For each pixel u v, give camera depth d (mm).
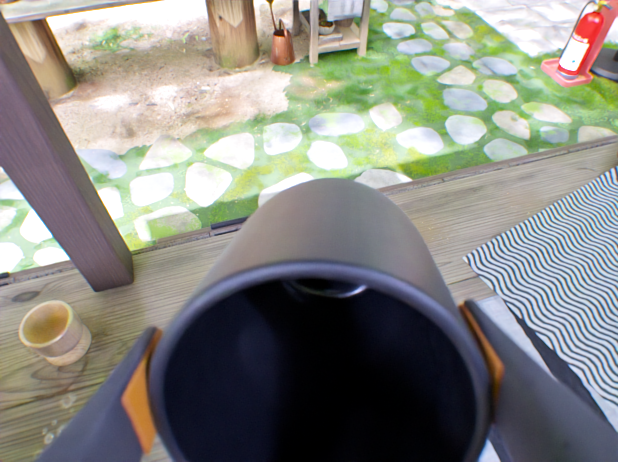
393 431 128
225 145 2002
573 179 662
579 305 515
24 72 332
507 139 2043
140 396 96
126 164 1918
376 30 2752
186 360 112
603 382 453
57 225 425
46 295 525
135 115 2161
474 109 2198
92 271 493
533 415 77
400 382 144
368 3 2299
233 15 2200
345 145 2004
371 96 2269
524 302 518
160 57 2537
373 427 135
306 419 143
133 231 1660
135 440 94
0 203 1763
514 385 84
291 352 175
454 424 106
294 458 127
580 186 652
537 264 556
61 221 423
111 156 1953
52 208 408
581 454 66
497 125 2105
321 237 95
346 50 2571
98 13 2942
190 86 2335
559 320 502
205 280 97
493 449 414
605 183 654
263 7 2984
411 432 122
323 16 2636
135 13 2935
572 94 2294
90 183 446
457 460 98
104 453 81
